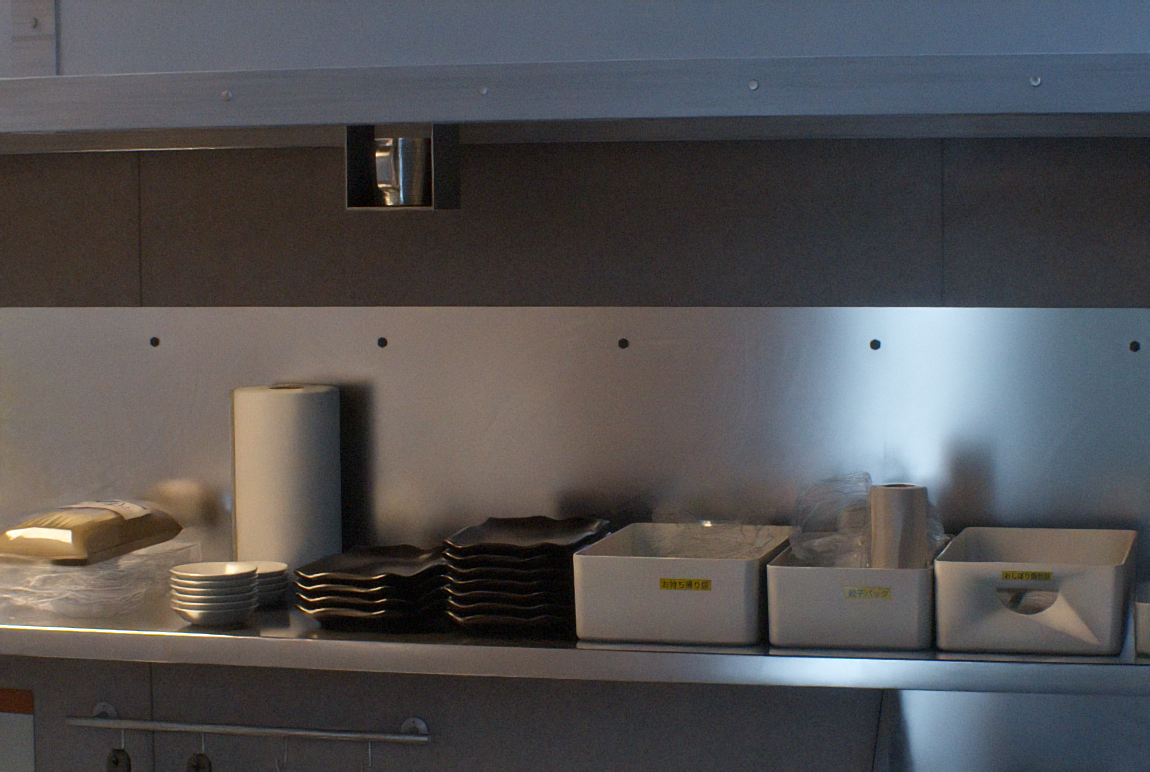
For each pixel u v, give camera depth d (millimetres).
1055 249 2707
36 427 3003
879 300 2757
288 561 2813
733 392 2800
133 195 2954
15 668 3036
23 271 2995
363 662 2557
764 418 2794
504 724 2894
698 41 1952
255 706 2965
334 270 2902
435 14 2001
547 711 2880
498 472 2871
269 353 2926
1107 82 1877
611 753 2866
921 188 2737
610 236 2822
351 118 2019
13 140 2948
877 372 2761
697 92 1952
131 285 2963
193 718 2985
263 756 2967
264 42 2036
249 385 2935
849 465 2776
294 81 2028
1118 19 1876
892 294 2753
